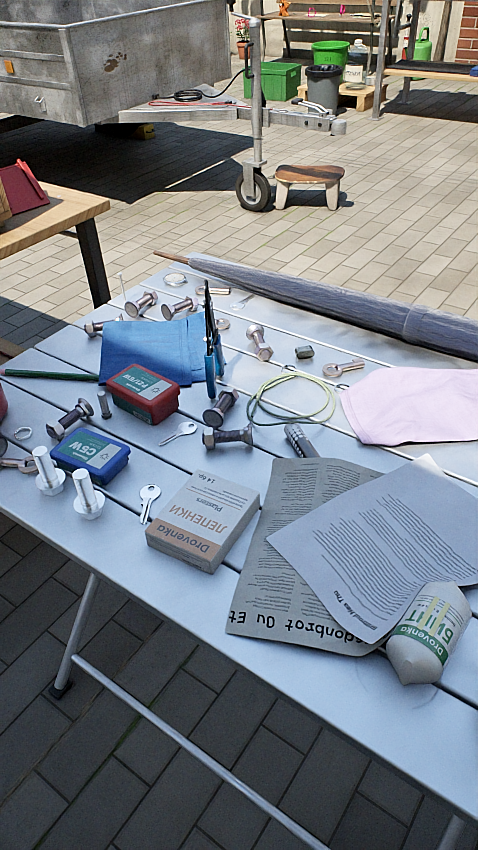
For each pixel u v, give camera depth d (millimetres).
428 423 683
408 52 4399
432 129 4050
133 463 661
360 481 609
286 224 2915
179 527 560
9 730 1129
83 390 769
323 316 884
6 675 1212
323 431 688
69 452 644
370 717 442
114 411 733
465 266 2497
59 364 817
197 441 684
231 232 2870
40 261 2712
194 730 1115
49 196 1155
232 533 557
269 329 863
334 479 602
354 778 1041
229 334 857
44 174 3666
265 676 470
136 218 3057
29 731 1126
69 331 882
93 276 1211
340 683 463
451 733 431
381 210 3000
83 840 988
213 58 3271
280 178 2955
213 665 1210
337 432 686
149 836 988
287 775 1050
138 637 1264
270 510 598
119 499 621
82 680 1198
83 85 2666
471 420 674
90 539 582
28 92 2840
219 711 1139
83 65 2630
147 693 1172
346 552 539
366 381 734
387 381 737
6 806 1031
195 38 3112
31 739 1115
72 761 1082
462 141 3817
